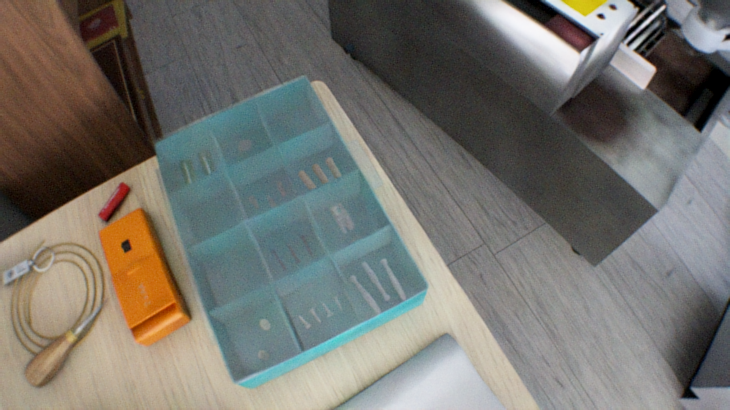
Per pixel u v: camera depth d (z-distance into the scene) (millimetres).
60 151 637
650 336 821
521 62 666
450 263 898
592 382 784
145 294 404
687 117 835
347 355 411
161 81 1125
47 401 375
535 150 774
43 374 366
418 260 455
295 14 1237
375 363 408
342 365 407
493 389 396
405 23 834
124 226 440
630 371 790
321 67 1137
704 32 691
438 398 385
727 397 567
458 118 904
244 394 392
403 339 419
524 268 892
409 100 1011
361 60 1065
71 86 563
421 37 825
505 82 725
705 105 854
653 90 865
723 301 849
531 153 788
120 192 474
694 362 791
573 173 729
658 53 913
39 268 443
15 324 411
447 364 388
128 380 393
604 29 596
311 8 1250
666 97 858
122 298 402
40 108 554
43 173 646
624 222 694
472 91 811
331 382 400
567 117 690
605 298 861
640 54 916
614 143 669
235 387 395
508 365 406
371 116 1063
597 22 602
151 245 431
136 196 487
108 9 1105
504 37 660
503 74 717
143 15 1263
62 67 530
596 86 724
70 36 503
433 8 744
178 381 395
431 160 1007
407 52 894
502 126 807
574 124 684
